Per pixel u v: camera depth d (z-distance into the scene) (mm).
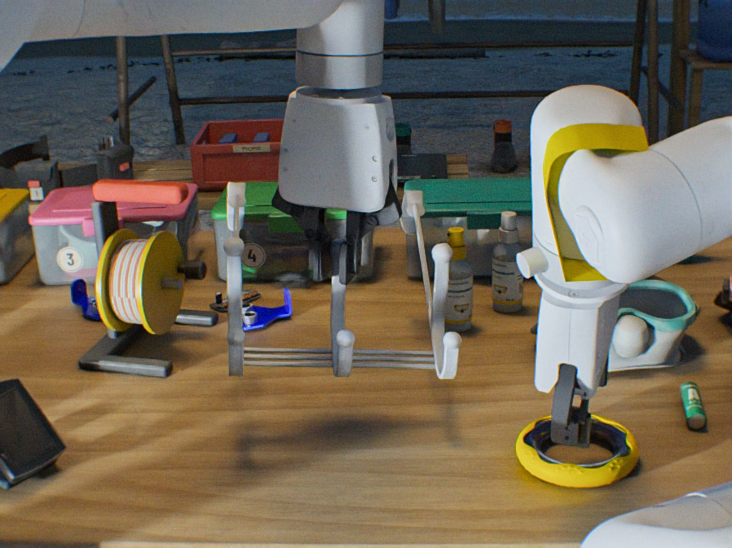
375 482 966
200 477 981
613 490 939
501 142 4440
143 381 1156
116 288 1171
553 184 733
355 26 925
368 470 984
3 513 933
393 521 910
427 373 1153
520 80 5833
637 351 1123
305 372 1165
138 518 924
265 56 7098
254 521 916
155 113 5430
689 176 676
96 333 1271
